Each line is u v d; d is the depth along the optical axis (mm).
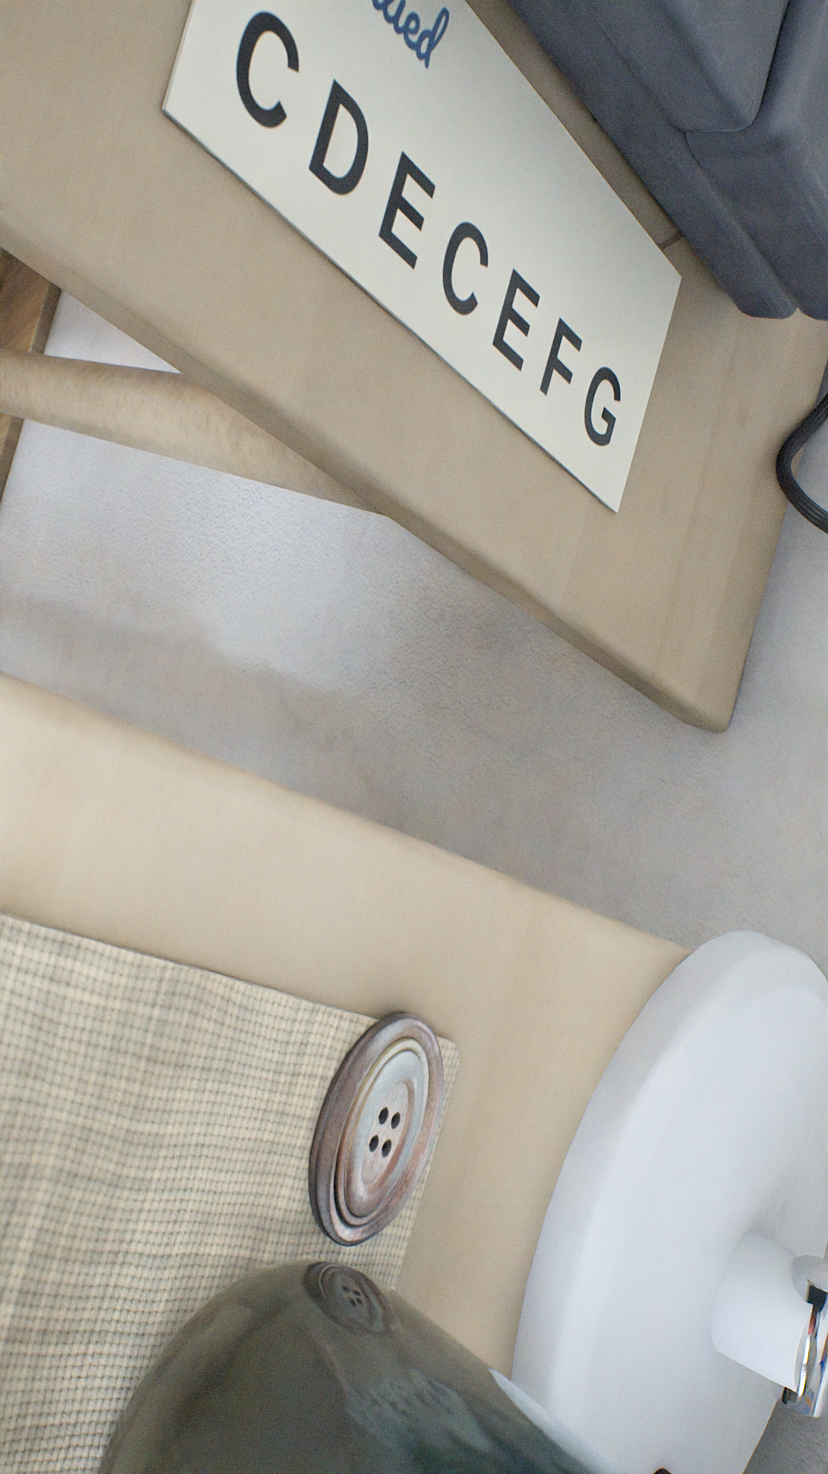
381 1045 280
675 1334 379
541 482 425
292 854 257
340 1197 279
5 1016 213
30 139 275
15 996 213
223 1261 261
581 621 456
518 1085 332
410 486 380
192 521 813
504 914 314
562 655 627
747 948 393
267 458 650
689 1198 372
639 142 400
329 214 336
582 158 406
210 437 676
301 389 343
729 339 493
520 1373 354
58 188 282
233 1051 252
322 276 341
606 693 608
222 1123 254
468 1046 313
